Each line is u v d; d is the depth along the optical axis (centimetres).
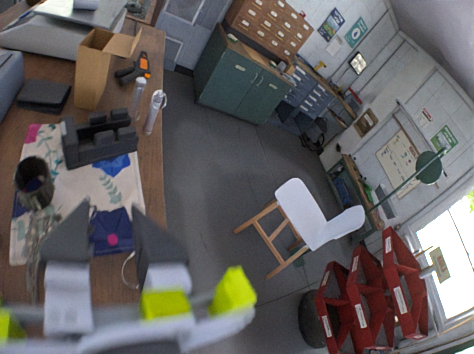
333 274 148.1
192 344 9.9
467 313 124.8
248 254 156.9
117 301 22.7
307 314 149.0
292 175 262.2
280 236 188.8
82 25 34.3
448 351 129.3
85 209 10.7
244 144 234.2
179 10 167.8
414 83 211.1
